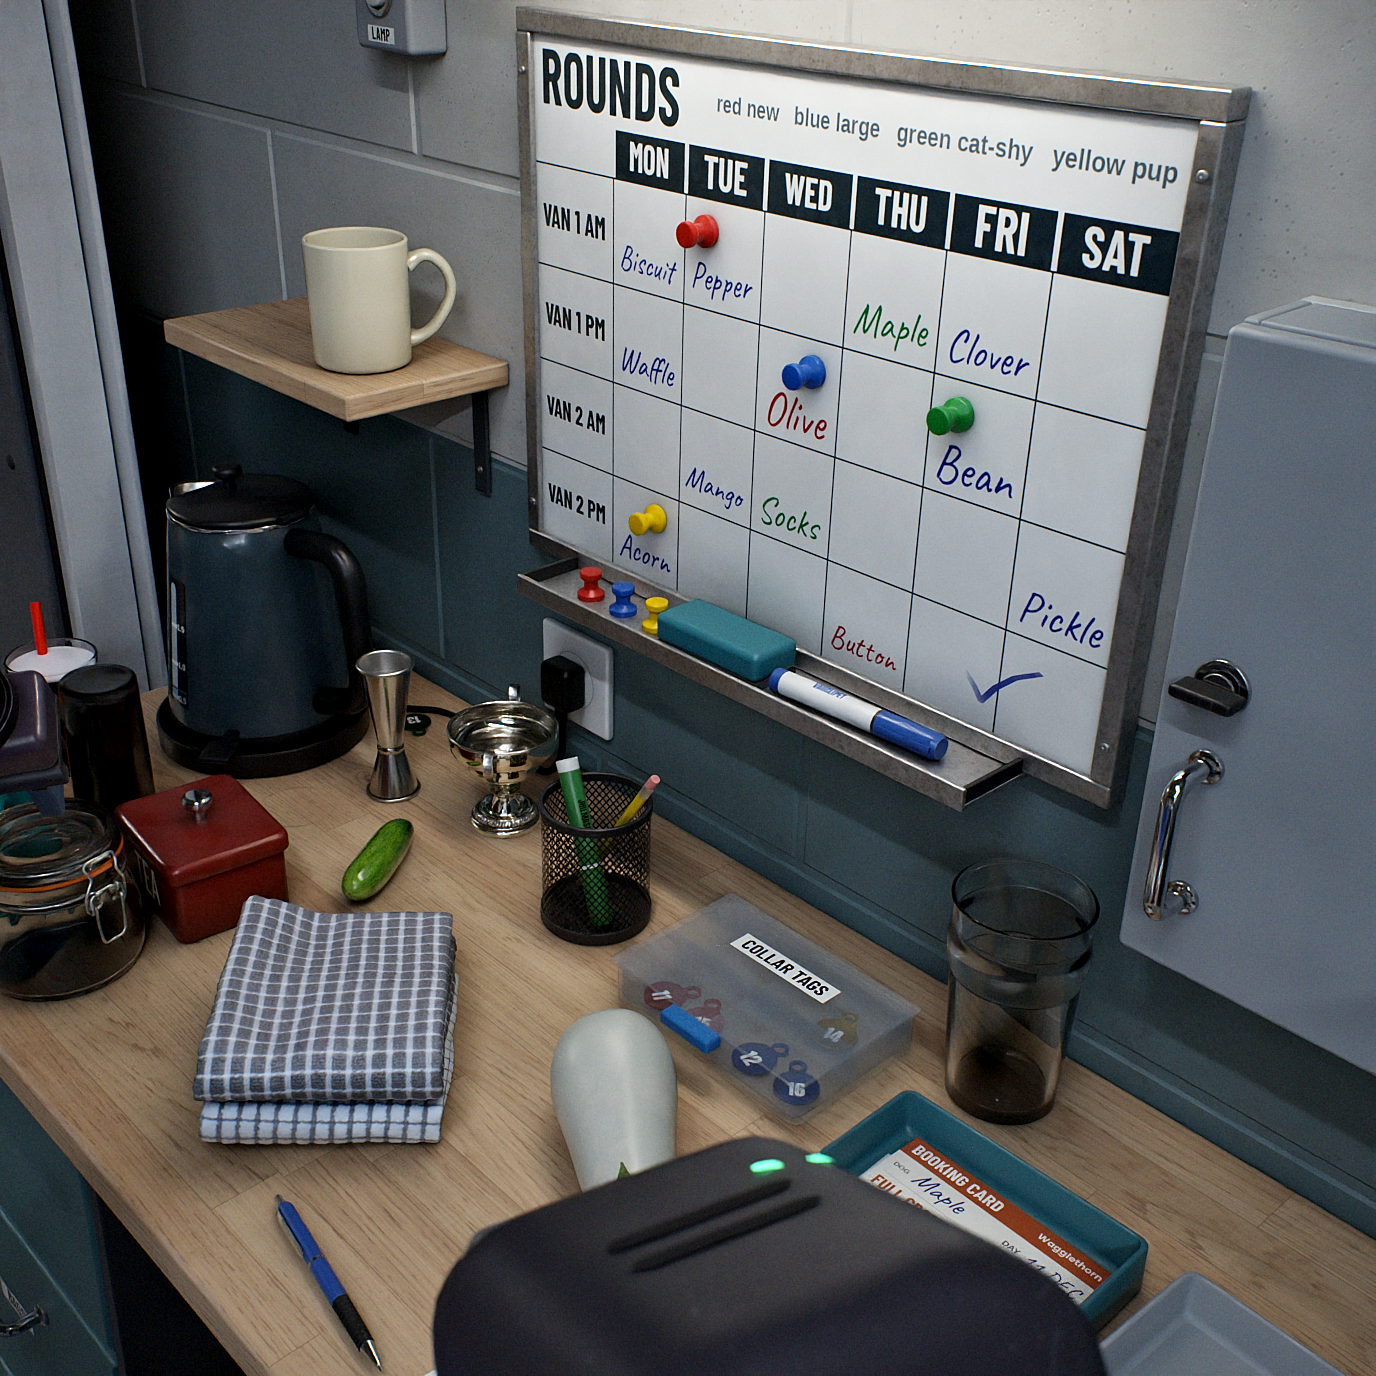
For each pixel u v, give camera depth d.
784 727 1.191
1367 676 0.760
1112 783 0.963
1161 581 0.918
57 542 1.513
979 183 0.911
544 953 1.162
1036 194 0.886
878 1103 1.029
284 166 1.467
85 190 1.381
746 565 1.147
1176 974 0.994
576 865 1.263
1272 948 0.843
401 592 1.543
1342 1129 0.941
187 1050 1.067
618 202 1.134
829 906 1.215
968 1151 0.967
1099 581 0.930
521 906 1.213
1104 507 0.913
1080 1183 0.972
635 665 1.304
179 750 1.383
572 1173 0.972
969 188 0.917
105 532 1.515
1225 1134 1.004
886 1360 0.182
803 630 1.124
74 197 1.400
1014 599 0.979
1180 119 0.815
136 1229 0.954
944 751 1.022
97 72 1.675
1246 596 0.793
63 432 1.455
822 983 1.075
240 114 1.501
